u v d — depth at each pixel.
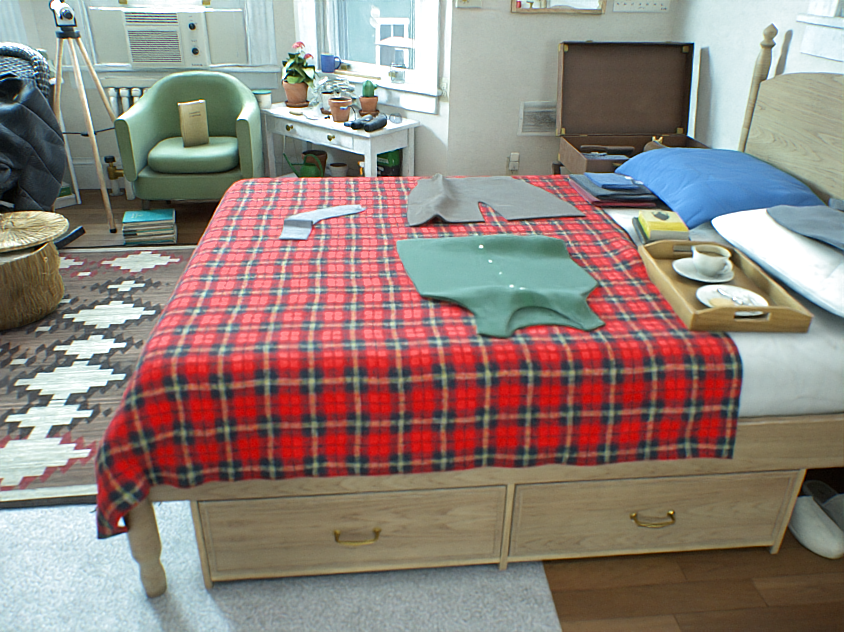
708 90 3.063
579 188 2.392
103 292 2.941
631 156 3.151
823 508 1.856
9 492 1.852
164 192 3.453
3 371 2.379
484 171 3.629
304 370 1.386
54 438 2.060
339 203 2.264
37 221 2.859
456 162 3.591
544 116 3.504
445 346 1.446
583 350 1.453
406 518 1.542
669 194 2.222
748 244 1.821
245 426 1.385
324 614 1.533
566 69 3.083
